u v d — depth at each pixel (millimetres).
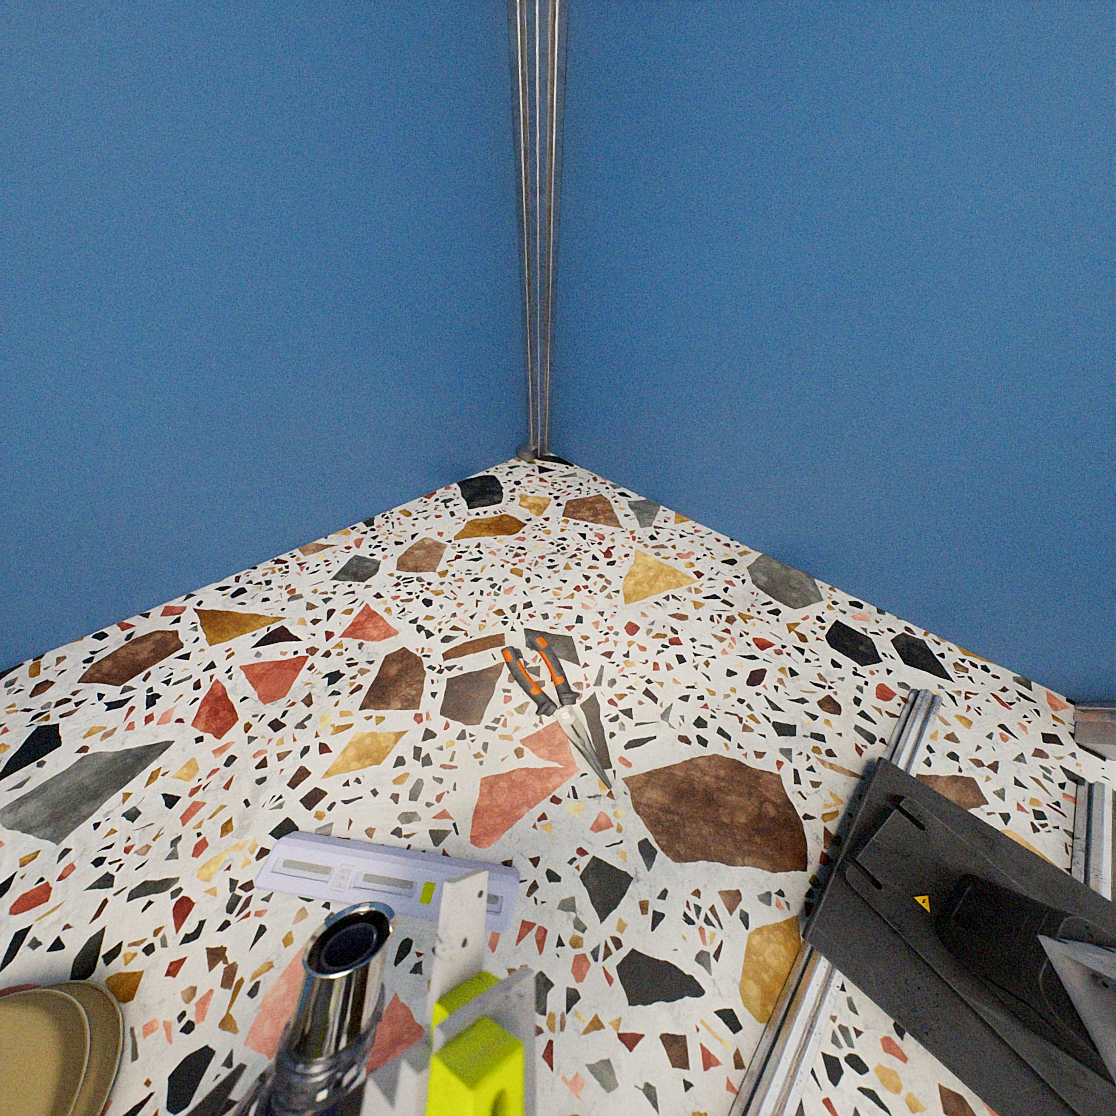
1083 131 185
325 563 532
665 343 418
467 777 343
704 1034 241
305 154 264
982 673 431
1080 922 221
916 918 260
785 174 262
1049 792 345
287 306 324
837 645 453
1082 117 183
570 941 270
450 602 487
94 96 200
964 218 227
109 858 297
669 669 425
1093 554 304
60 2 178
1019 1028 227
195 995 248
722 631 464
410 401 482
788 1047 228
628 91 285
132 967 256
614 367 491
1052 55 177
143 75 204
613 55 276
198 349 307
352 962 168
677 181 305
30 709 378
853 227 260
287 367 360
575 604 489
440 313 418
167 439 341
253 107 235
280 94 238
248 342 325
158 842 304
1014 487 306
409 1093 92
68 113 199
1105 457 261
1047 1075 215
